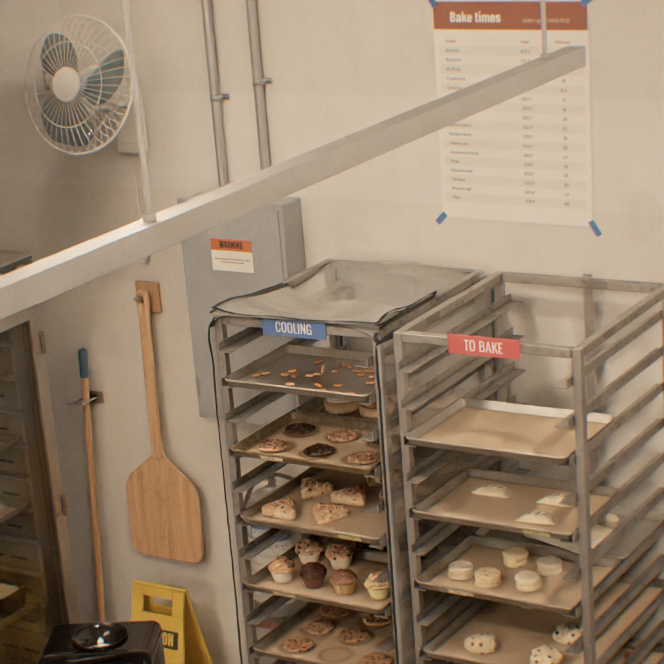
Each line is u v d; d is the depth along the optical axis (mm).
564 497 4956
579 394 4620
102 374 6355
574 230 5236
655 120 5008
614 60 5018
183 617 6205
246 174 5779
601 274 5232
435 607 5156
